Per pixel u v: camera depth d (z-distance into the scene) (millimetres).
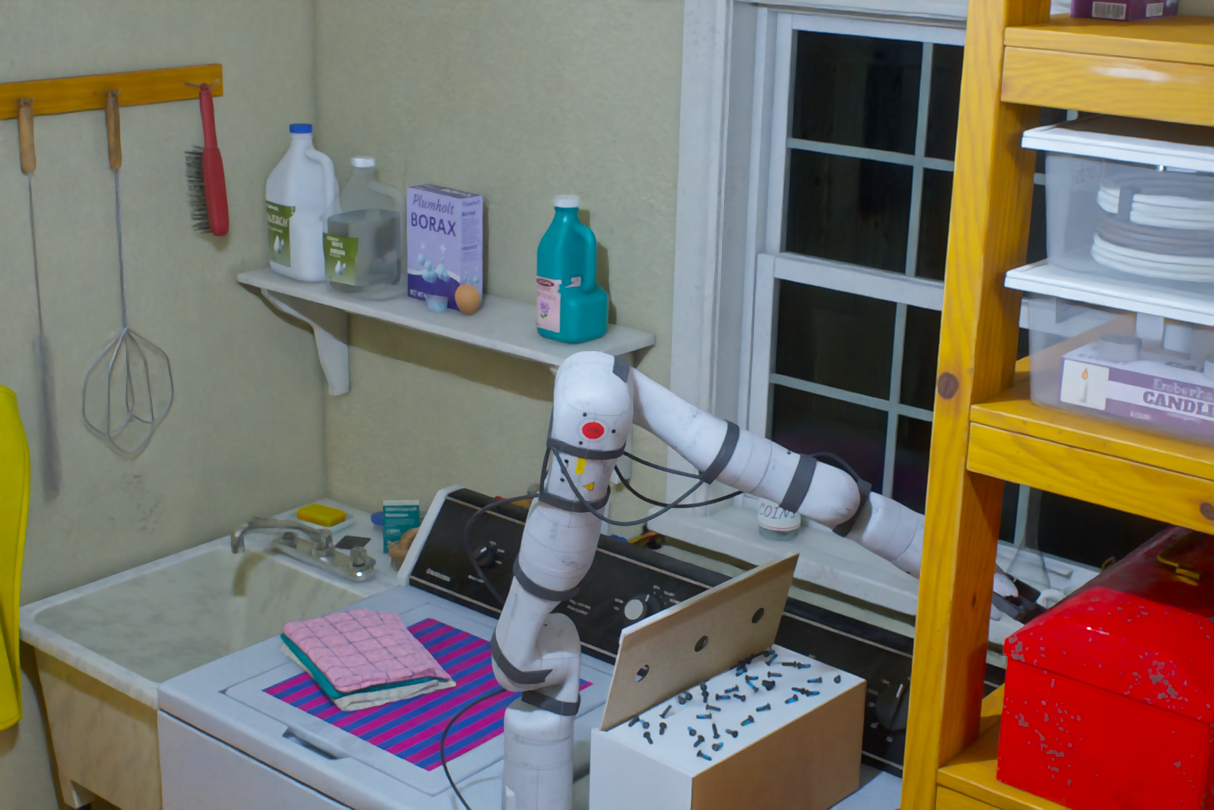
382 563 3372
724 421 2056
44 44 2963
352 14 3335
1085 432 1517
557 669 2222
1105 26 1511
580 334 2935
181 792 2771
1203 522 1466
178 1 3155
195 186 3205
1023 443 1559
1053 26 1498
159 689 2744
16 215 2990
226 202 3206
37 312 3062
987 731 1775
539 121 3088
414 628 2960
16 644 3058
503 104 3135
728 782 2227
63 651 2977
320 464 3677
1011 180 1553
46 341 3041
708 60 2808
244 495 3529
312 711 2666
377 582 3284
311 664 2749
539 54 3054
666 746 2239
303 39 3399
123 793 3044
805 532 2972
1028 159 1571
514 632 2181
